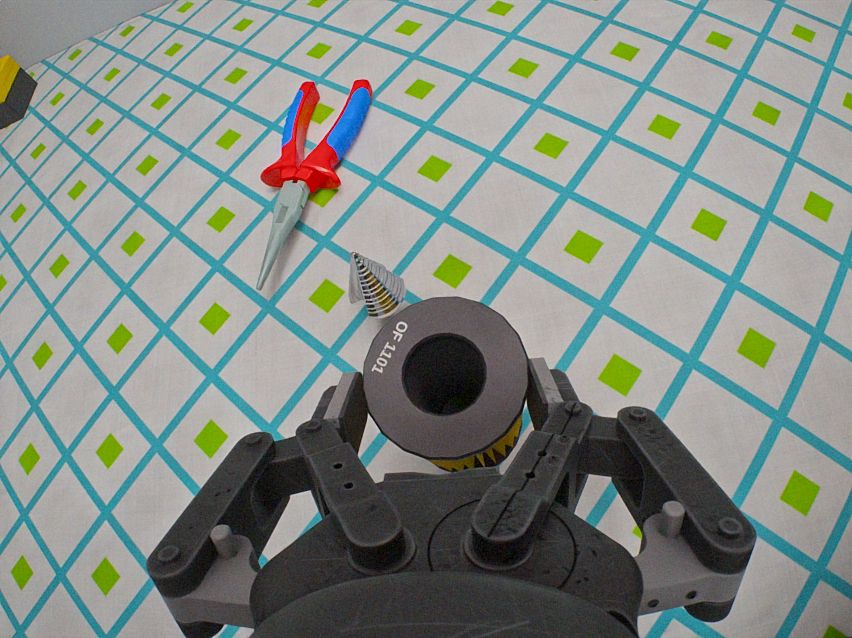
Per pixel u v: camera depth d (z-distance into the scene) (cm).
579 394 26.7
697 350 26.2
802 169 28.9
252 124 39.9
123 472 30.3
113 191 40.7
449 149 34.7
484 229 31.7
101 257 37.9
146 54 48.4
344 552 10.0
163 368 32.6
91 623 26.8
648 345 26.9
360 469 11.8
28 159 46.3
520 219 31.5
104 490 30.1
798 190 28.4
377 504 10.1
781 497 22.5
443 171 34.1
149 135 42.5
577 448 12.3
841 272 25.9
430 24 40.5
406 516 10.9
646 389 26.1
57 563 28.8
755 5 35.1
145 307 34.9
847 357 24.1
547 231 30.8
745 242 27.9
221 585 10.0
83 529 29.3
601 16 37.3
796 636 19.7
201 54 45.8
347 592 6.2
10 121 49.9
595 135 32.8
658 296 27.8
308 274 33.1
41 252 40.0
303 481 14.6
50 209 42.0
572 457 11.9
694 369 25.9
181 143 41.0
